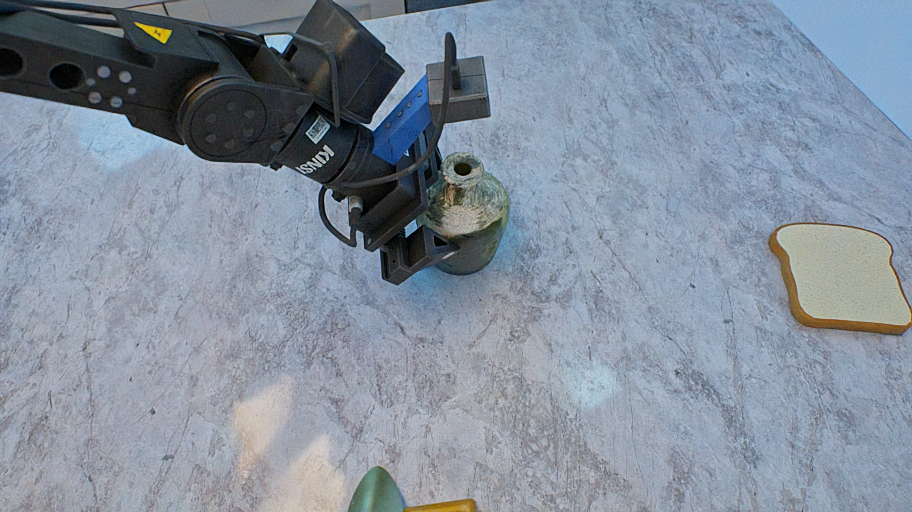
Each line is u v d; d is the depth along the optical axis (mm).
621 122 716
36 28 308
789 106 728
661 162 678
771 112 722
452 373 534
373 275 596
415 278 593
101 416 516
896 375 526
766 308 566
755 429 500
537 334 555
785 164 673
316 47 397
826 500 467
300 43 420
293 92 391
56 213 648
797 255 585
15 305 582
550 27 828
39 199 660
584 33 819
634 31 820
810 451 489
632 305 571
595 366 535
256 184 668
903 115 693
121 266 607
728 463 484
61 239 628
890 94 704
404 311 571
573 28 826
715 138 698
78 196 662
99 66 325
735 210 636
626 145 694
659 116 721
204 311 575
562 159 683
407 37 820
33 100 756
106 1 1096
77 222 641
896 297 556
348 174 466
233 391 527
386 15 1267
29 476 488
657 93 746
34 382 535
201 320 569
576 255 606
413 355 545
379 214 483
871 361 534
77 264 609
